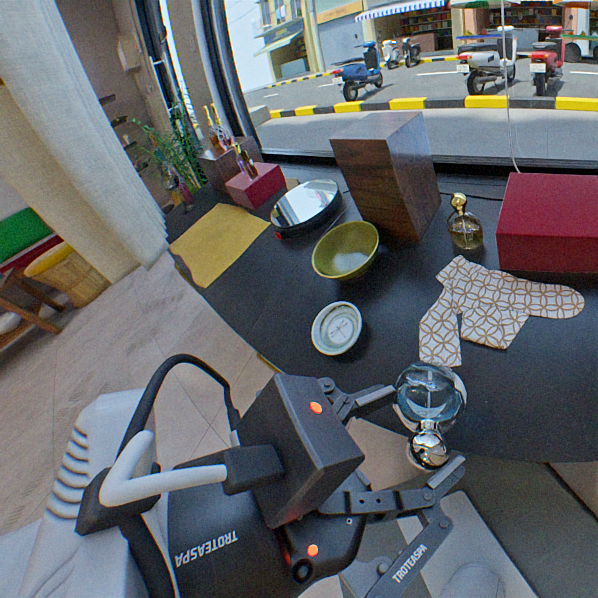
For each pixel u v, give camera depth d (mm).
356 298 328
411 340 282
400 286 365
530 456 156
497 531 121
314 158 723
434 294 359
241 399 257
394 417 179
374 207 423
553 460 151
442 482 66
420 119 457
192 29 390
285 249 385
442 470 74
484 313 332
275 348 201
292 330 241
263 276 309
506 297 358
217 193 510
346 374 212
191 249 275
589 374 249
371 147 353
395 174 377
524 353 280
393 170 373
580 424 190
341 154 366
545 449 164
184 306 384
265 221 446
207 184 548
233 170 520
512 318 327
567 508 161
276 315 251
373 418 170
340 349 234
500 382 242
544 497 184
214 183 510
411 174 431
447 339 290
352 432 353
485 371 255
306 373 191
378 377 223
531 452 161
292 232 408
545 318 329
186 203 415
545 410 209
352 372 218
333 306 287
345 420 84
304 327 253
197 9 370
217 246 323
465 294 358
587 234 361
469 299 351
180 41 405
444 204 572
